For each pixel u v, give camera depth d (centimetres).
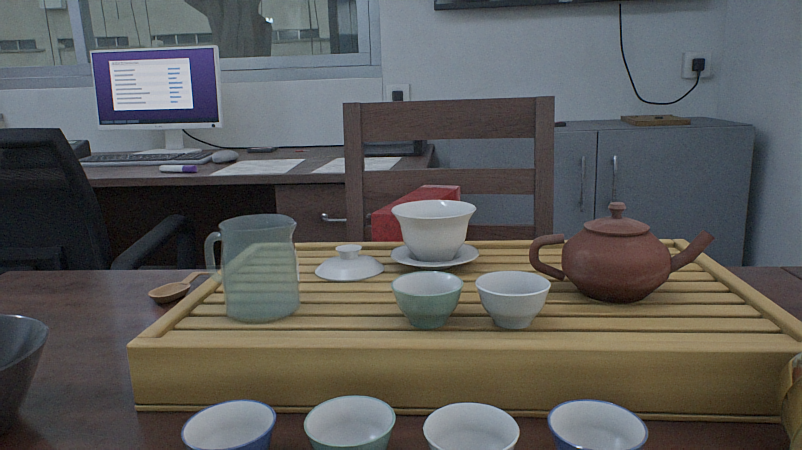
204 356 50.0
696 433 45.9
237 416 45.7
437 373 48.4
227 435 45.3
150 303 77.7
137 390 51.3
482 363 47.8
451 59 220.8
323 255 76.3
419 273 56.4
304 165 180.0
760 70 185.6
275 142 234.0
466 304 58.0
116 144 240.1
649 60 214.7
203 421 44.4
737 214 184.2
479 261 71.4
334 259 69.3
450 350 47.8
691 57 210.1
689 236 187.1
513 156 186.3
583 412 44.0
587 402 44.0
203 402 51.0
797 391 39.5
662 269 55.1
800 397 38.6
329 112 229.4
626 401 47.5
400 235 93.8
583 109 220.6
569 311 55.4
